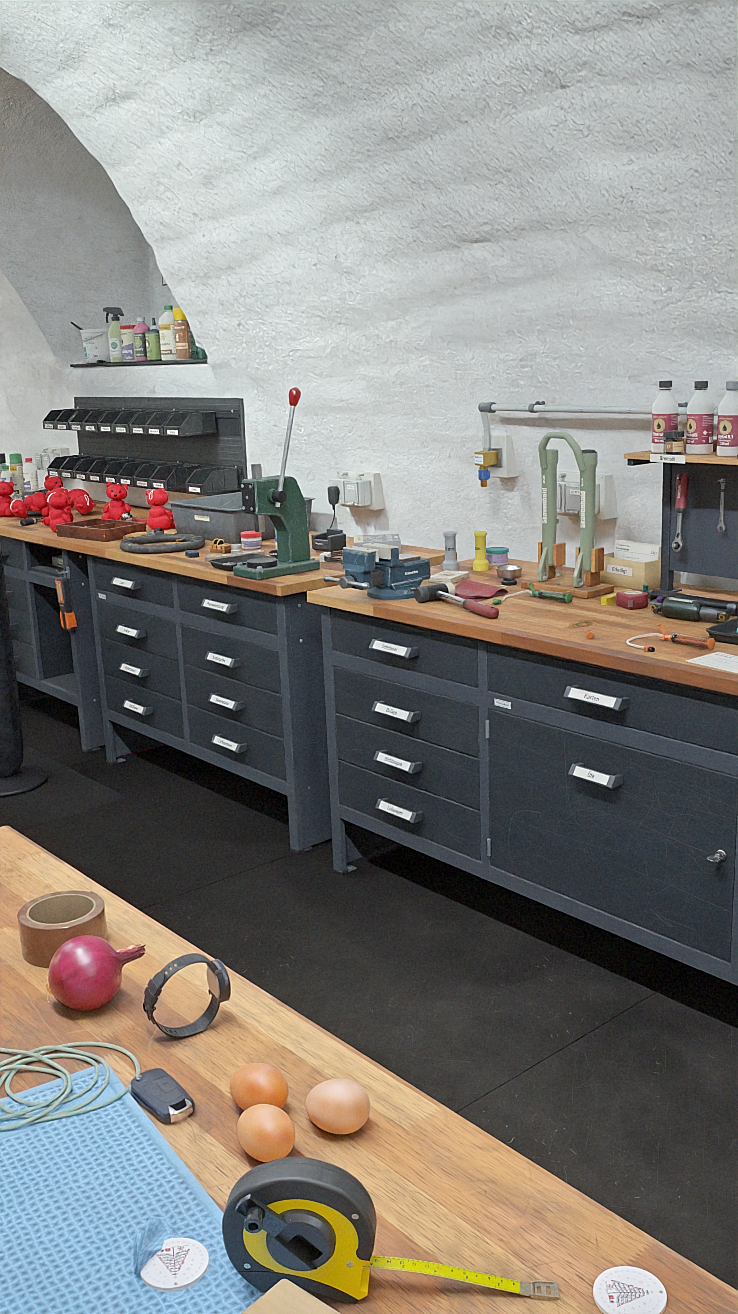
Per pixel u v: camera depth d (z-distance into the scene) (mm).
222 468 4675
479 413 3609
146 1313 816
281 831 3803
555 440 3430
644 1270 837
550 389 3345
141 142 3910
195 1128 1019
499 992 2807
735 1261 1950
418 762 3089
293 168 3523
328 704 3353
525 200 3018
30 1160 980
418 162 3162
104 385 5307
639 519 3312
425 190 3223
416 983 2862
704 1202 2089
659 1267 843
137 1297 831
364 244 3559
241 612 3607
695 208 2703
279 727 3568
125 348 5158
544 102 2768
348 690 3273
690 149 2613
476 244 3248
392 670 3111
